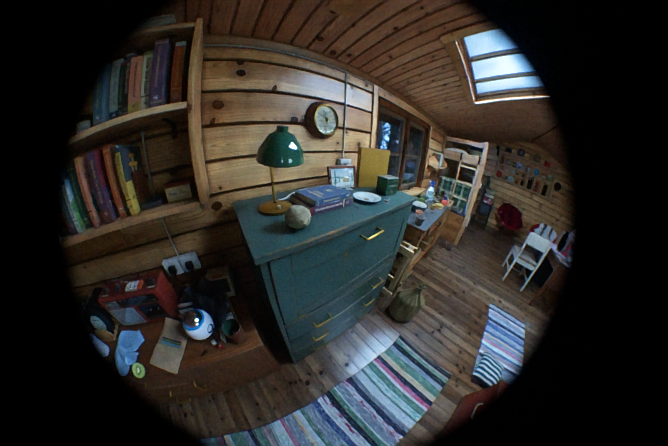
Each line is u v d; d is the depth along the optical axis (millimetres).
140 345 240
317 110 637
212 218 597
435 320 1024
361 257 620
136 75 145
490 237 2173
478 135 1842
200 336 349
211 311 461
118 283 289
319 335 764
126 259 374
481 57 329
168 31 124
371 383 649
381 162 793
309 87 607
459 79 579
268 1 210
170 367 231
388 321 1114
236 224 673
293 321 536
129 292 285
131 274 404
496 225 2261
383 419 393
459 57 378
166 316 385
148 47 133
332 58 574
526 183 1548
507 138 1589
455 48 330
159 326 353
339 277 581
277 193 714
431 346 811
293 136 379
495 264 1483
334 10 278
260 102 528
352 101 766
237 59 397
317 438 317
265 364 526
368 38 423
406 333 977
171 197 360
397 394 536
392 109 1011
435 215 1283
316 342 801
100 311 179
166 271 518
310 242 393
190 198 394
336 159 865
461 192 1853
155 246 463
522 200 1744
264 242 373
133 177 266
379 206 604
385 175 752
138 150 298
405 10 229
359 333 1039
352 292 729
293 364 804
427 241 1791
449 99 892
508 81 389
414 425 293
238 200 641
